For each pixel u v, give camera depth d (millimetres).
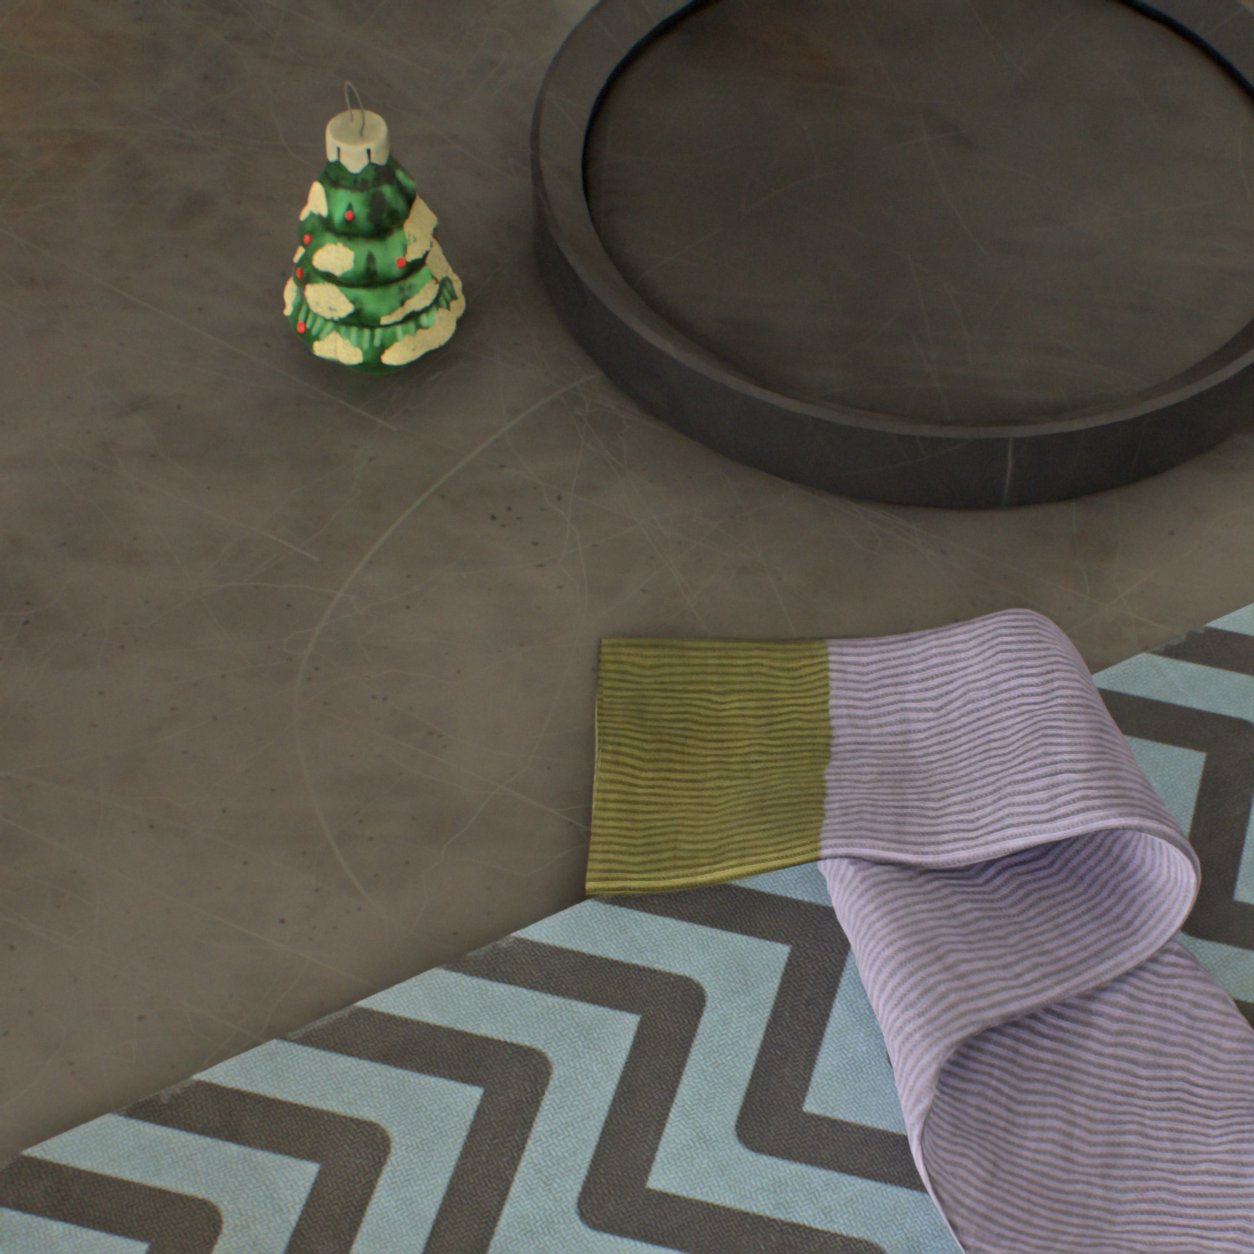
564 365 627
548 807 553
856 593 590
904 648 573
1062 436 591
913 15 681
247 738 560
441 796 553
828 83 664
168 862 541
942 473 596
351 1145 501
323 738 560
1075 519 606
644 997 523
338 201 585
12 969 524
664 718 561
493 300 638
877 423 588
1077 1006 522
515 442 612
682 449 613
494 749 561
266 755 557
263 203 654
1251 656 580
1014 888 534
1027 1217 491
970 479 597
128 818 546
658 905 536
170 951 528
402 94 679
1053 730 540
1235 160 654
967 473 596
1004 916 527
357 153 577
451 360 626
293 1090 508
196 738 559
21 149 661
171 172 659
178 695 565
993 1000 505
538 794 555
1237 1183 491
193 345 625
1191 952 535
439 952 531
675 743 557
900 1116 510
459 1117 506
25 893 535
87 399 613
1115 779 528
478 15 699
